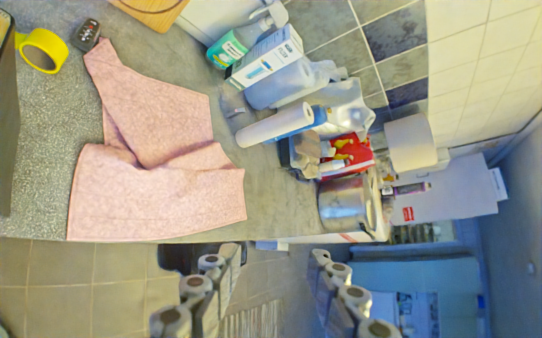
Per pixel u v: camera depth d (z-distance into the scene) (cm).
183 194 44.6
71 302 80.9
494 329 216.3
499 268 204.9
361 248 400.9
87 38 33.9
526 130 114.1
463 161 170.9
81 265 89.1
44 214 26.4
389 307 295.8
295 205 88.3
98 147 33.7
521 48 54.8
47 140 28.3
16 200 23.6
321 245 311.3
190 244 116.6
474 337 227.8
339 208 98.6
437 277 268.0
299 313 229.8
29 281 69.6
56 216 27.7
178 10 45.5
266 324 182.8
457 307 256.7
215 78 64.7
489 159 185.2
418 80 79.3
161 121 46.1
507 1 40.8
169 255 119.5
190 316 6.7
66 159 30.4
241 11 53.1
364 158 91.9
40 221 25.7
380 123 116.1
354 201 94.6
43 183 27.0
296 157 83.9
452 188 173.1
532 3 38.7
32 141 26.5
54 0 30.0
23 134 25.5
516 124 110.3
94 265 94.0
